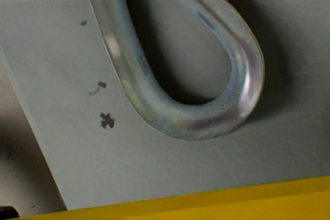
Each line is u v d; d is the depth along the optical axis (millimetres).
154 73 246
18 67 247
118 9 227
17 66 247
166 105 234
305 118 248
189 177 254
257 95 228
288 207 80
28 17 243
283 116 248
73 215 87
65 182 256
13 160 1012
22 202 1026
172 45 244
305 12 240
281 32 241
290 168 252
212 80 246
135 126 251
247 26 224
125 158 254
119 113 250
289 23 241
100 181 256
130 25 230
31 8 243
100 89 248
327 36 241
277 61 244
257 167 253
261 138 250
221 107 233
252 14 240
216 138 251
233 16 223
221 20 225
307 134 249
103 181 256
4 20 244
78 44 245
